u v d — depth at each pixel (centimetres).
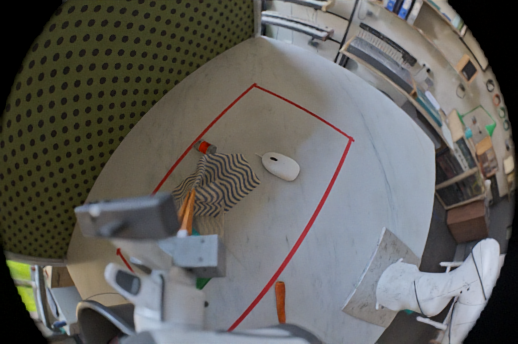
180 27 37.7
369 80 133.2
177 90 56.7
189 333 6.9
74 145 29.1
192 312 12.2
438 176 101.7
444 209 114.5
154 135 49.6
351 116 51.3
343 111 52.0
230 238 39.2
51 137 18.2
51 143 18.9
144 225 8.9
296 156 46.0
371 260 34.5
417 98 67.8
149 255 12.0
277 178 44.0
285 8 111.2
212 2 36.6
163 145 48.1
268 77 57.5
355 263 35.9
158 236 9.1
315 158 45.8
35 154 12.8
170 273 14.8
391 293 25.3
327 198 42.0
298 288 34.7
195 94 55.1
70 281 51.1
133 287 10.4
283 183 43.5
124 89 37.9
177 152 47.1
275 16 105.0
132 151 48.0
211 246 18.3
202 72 60.0
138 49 31.7
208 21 44.2
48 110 13.2
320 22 108.1
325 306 32.5
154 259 12.7
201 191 31.8
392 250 34.6
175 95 55.7
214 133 48.8
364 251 36.8
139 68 37.6
